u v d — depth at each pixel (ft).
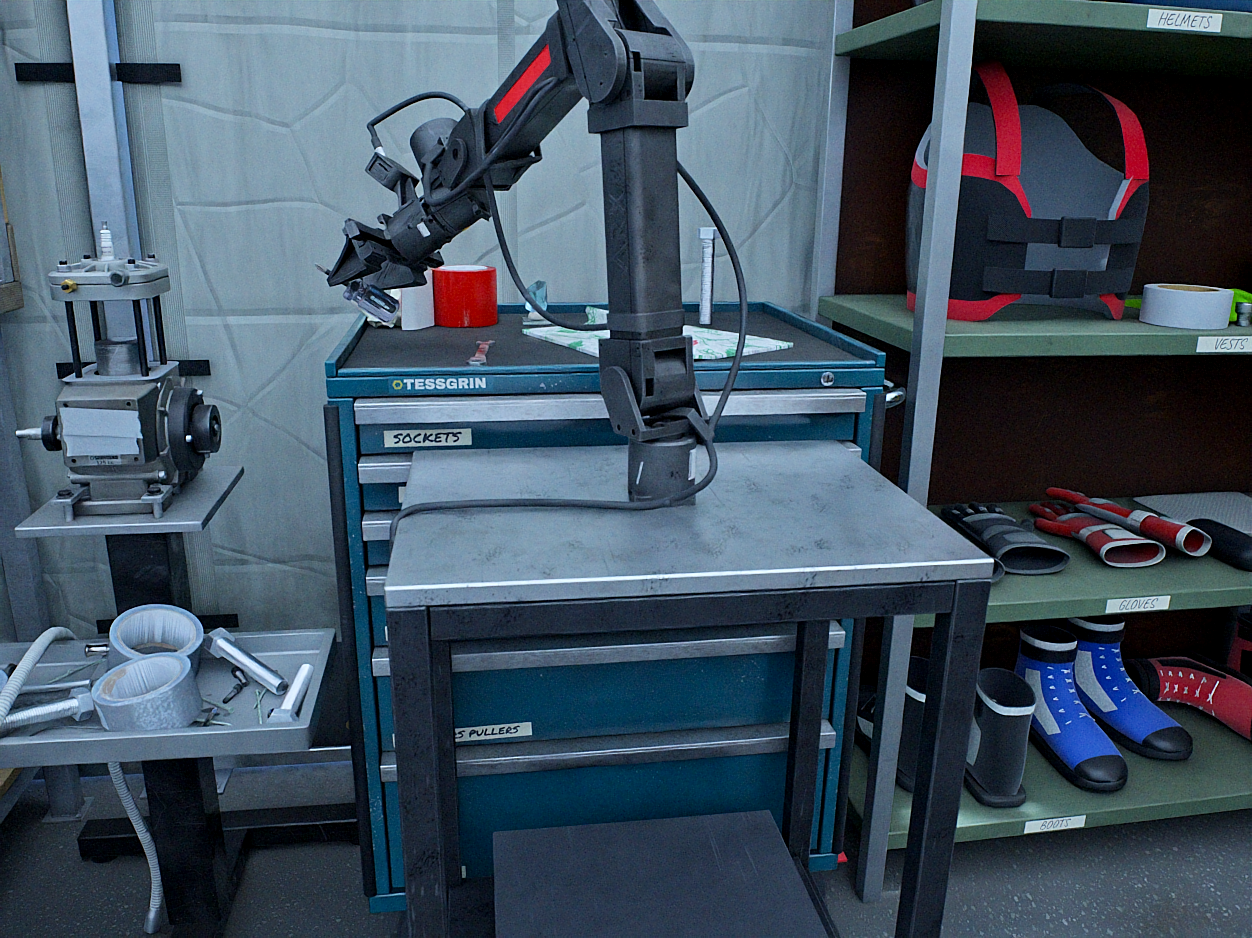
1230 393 5.753
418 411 3.364
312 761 5.705
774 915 3.210
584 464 3.232
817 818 4.229
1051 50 4.348
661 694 3.930
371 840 3.905
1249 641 5.695
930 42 4.213
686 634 3.841
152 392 3.535
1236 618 6.154
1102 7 3.651
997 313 4.576
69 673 3.706
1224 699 5.466
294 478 5.279
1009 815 4.771
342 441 3.426
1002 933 4.535
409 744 2.385
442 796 3.667
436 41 4.757
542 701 3.858
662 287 2.745
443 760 3.623
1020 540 4.710
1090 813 4.799
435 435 3.482
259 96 4.715
